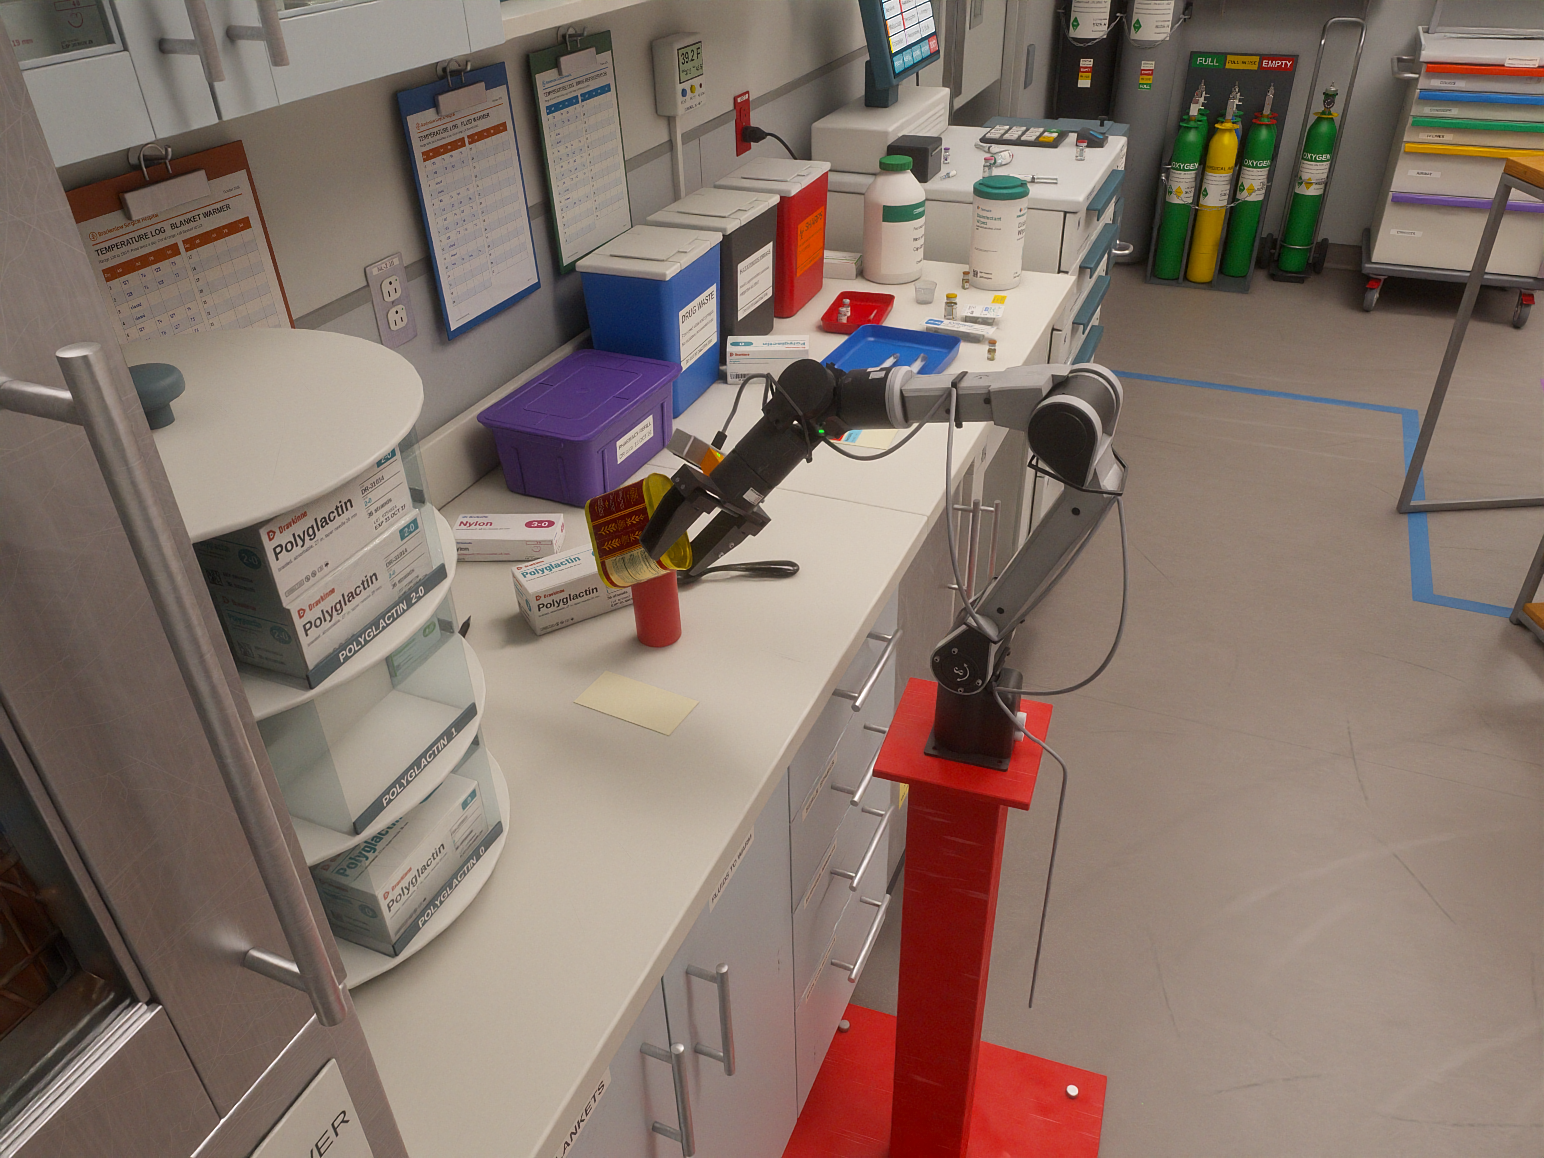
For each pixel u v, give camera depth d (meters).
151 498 0.346
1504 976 1.989
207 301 1.206
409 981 0.954
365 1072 0.587
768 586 1.434
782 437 1.101
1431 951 2.037
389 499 0.834
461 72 1.499
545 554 1.490
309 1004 0.529
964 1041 1.454
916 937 1.379
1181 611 2.922
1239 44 4.776
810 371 1.088
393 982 0.953
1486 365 4.144
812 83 2.617
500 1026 0.916
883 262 2.327
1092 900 2.153
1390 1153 1.734
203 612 0.428
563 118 1.726
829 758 1.460
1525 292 4.377
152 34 0.747
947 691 1.191
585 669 1.302
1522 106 4.072
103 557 0.384
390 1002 0.937
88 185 1.065
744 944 1.286
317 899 0.520
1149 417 3.863
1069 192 2.383
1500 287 4.804
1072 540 1.037
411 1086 0.874
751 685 1.270
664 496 1.104
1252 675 2.699
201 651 0.375
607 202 1.879
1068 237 2.395
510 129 1.616
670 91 1.977
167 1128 0.463
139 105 0.749
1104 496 1.001
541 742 1.200
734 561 1.484
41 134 0.338
